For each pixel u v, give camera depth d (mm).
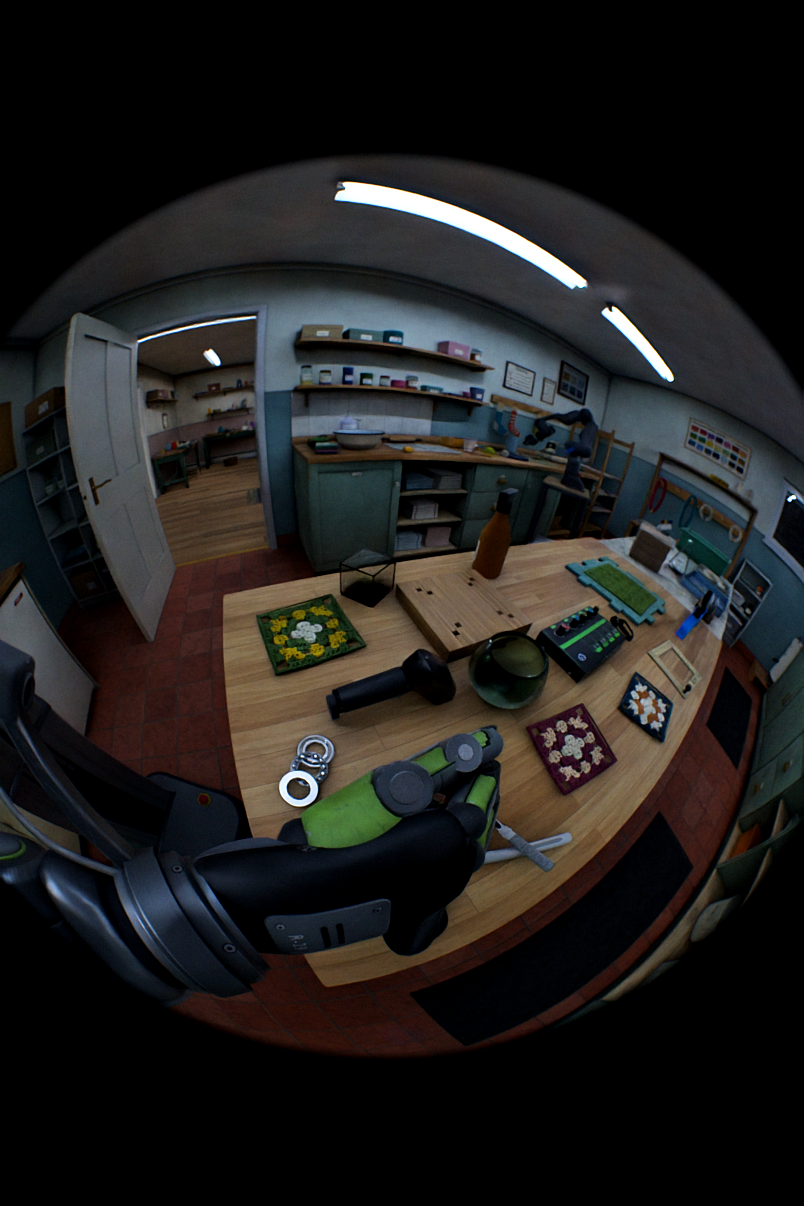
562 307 1069
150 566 1556
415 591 549
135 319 659
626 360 1532
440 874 66
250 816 251
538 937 408
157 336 1478
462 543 2299
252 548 2375
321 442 1635
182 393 4188
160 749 963
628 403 2211
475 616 503
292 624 501
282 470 1978
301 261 833
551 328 1593
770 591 1131
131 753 900
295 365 1472
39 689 594
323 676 425
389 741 350
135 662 1311
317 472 1502
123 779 458
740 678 1310
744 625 1477
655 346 896
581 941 318
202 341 2225
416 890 62
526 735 357
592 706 390
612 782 280
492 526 595
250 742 328
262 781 289
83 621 1490
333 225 437
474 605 527
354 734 355
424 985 291
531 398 2238
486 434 2391
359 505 1752
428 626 482
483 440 2426
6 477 544
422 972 350
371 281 1118
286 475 2017
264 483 1975
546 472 2130
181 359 2778
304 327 1188
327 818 76
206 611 1712
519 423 2410
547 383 2142
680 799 731
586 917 419
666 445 2007
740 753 759
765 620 1224
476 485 1971
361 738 351
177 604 1741
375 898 56
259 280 870
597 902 464
